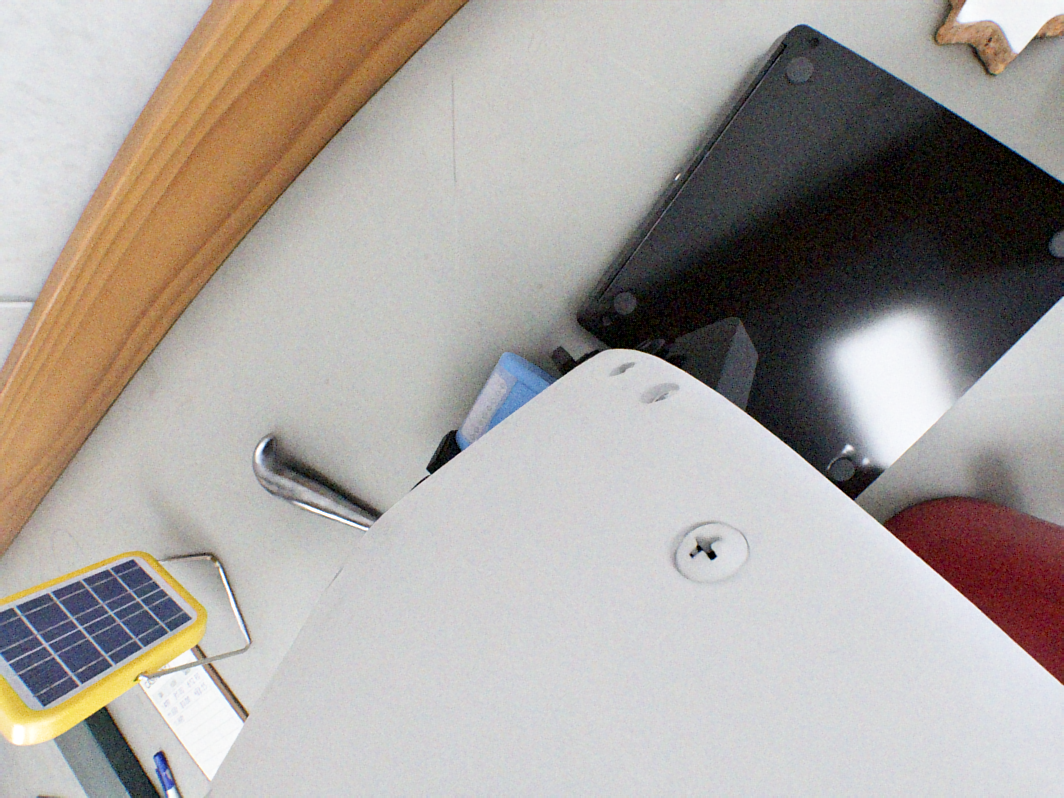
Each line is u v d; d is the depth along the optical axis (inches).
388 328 7.91
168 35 4.98
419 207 7.31
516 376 5.65
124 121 5.60
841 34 5.04
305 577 9.86
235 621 11.18
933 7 4.68
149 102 5.44
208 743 12.88
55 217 6.22
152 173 6.11
